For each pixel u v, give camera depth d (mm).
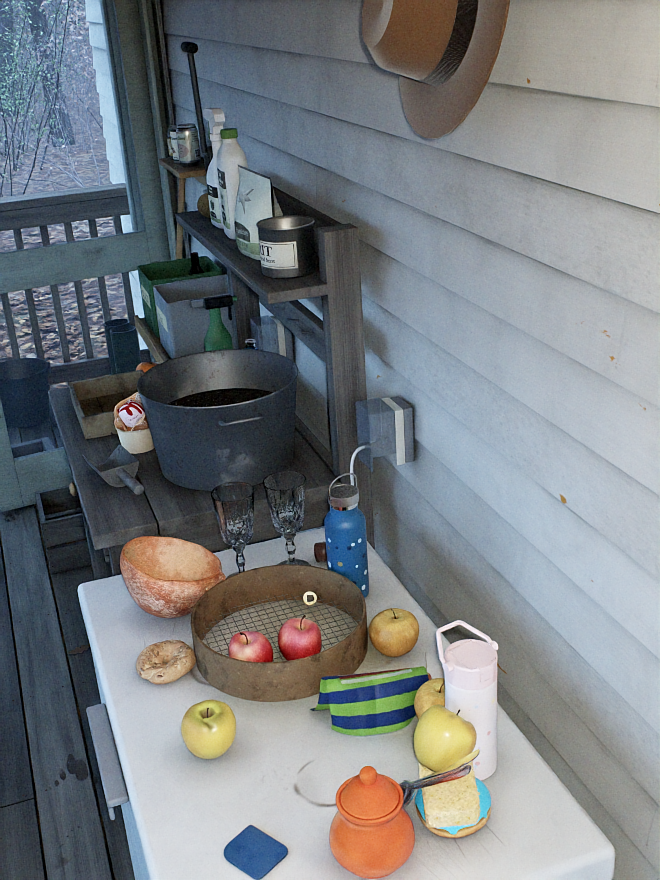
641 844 1506
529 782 1369
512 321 1567
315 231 2152
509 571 1755
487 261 1622
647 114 1183
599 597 1482
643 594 1381
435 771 1286
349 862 1221
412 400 2039
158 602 1693
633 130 1209
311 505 2156
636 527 1361
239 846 1294
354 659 1598
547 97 1373
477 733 1341
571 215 1369
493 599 1847
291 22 2282
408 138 1796
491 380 1673
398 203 1921
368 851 1211
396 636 1599
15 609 3401
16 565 3662
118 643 1715
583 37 1264
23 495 4030
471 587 1927
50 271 3770
